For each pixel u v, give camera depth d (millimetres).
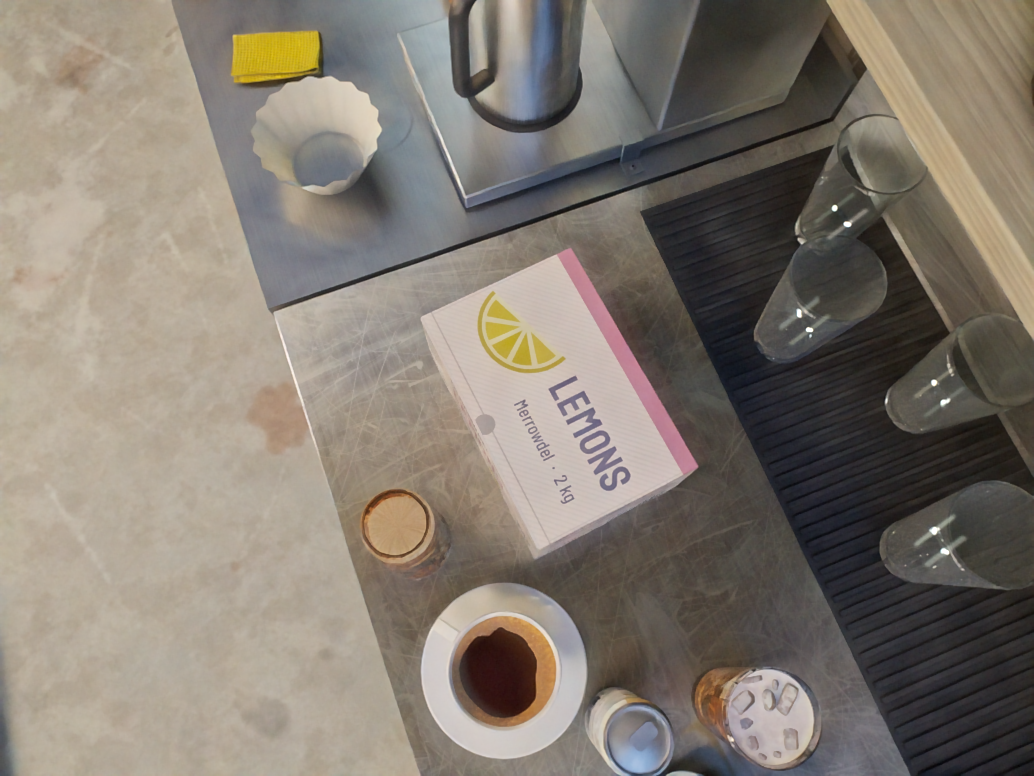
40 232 1867
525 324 729
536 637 701
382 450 806
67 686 1574
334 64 943
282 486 1695
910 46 473
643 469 691
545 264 747
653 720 601
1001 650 749
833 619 761
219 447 1719
